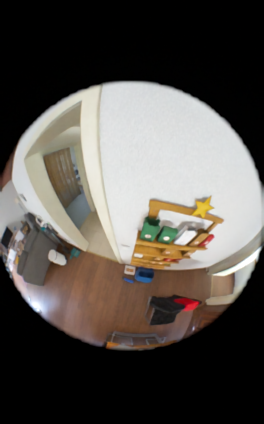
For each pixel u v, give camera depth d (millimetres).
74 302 720
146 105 64
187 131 94
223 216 229
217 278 877
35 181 380
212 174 148
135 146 170
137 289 1144
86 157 197
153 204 278
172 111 61
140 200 305
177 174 199
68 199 2601
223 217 233
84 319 458
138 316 697
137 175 236
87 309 688
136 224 420
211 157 113
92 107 60
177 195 250
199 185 195
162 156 174
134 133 141
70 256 1463
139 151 179
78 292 929
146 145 162
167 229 318
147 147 166
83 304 754
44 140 151
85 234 1928
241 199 117
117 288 1144
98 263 1472
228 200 169
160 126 110
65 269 1213
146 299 982
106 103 60
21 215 1336
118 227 480
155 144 154
